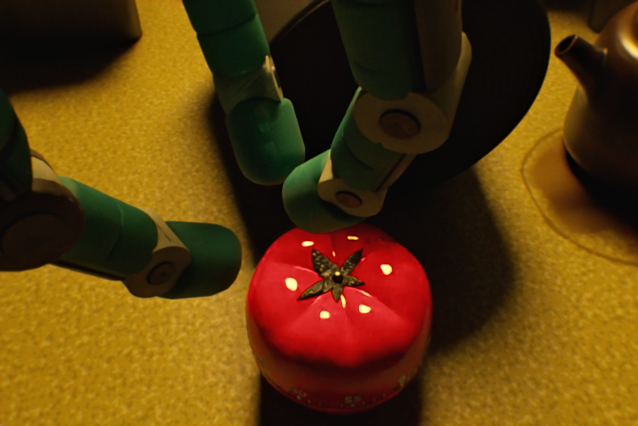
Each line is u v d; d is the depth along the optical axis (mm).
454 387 194
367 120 80
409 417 187
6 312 222
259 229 246
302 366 155
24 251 81
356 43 67
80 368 204
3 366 206
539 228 241
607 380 195
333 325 156
